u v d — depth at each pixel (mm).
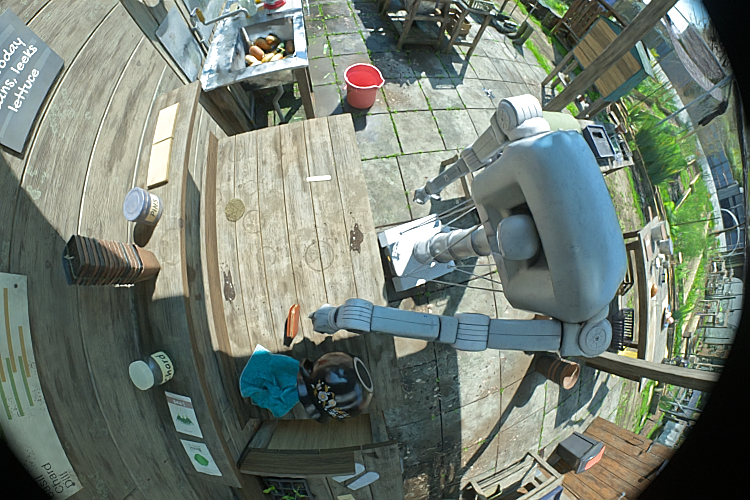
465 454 1095
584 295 247
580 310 252
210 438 296
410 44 2194
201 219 768
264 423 719
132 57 399
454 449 1126
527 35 2126
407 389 1330
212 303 698
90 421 129
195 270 688
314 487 468
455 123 1893
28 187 147
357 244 829
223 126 1254
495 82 2069
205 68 945
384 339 741
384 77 2033
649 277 717
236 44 1070
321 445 605
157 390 321
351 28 2272
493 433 1138
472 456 1078
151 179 447
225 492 307
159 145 472
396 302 1513
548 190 309
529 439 1048
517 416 1163
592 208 273
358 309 436
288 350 729
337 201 875
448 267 1319
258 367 697
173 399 317
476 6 1468
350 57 2115
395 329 423
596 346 226
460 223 1654
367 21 2321
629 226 1594
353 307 442
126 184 422
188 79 846
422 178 1750
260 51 1183
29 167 147
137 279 338
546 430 1048
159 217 428
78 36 196
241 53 1149
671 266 1217
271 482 436
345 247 830
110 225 356
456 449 1124
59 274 197
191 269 665
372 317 439
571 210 277
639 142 1734
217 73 982
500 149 543
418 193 1096
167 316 375
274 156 929
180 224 431
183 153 474
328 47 2166
